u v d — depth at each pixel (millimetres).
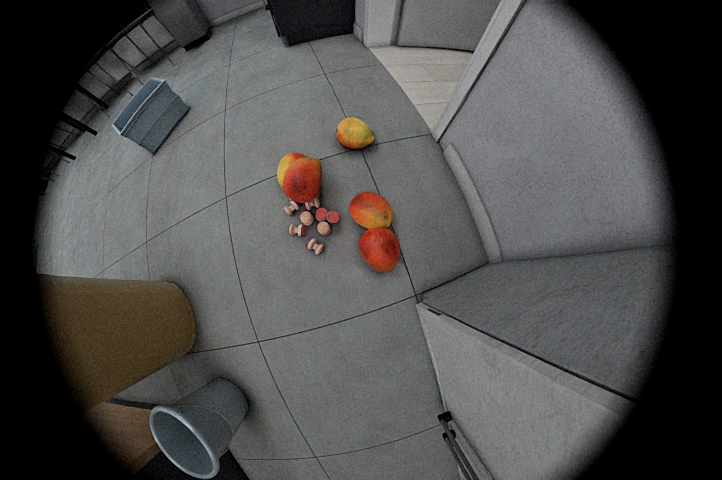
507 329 184
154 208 618
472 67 319
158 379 495
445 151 617
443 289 516
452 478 429
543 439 83
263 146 649
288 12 566
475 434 235
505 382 149
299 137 652
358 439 482
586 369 69
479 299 322
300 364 532
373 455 468
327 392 516
